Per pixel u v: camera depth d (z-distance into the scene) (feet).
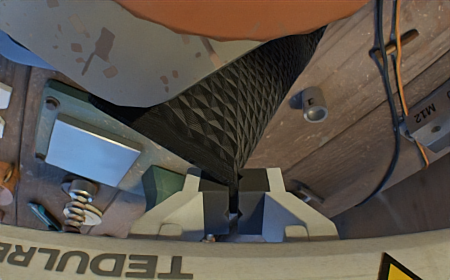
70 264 0.198
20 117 1.340
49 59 0.192
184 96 0.351
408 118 1.165
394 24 0.897
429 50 0.953
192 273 0.196
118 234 2.393
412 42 0.940
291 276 0.191
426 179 1.581
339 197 1.757
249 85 0.471
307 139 1.361
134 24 0.172
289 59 0.658
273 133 1.341
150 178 1.436
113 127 1.242
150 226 0.274
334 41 0.974
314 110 1.141
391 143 1.355
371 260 0.197
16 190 1.964
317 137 1.347
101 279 0.189
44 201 2.035
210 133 0.348
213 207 0.339
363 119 1.244
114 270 0.195
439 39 0.912
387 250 0.204
